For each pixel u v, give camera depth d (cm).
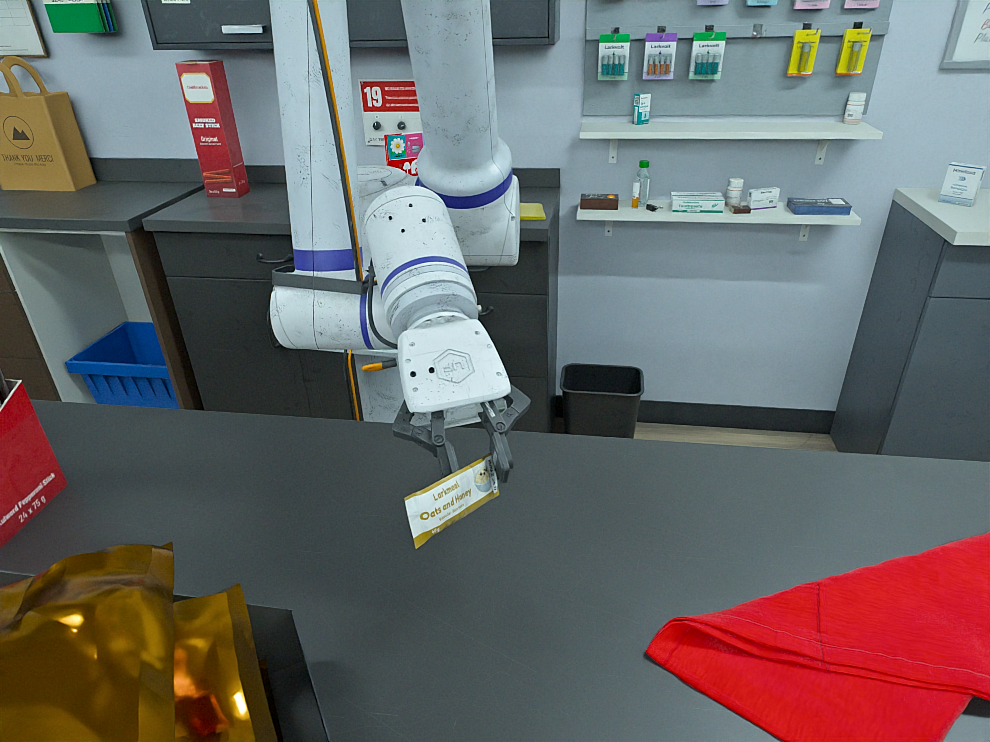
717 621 59.5
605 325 241.5
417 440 63.3
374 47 206.6
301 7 74.1
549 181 217.4
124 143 234.2
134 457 86.4
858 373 225.1
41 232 206.9
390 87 210.2
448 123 97.9
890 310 203.2
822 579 63.9
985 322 180.7
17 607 37.8
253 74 216.1
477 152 102.7
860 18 183.6
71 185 227.8
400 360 66.0
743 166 207.9
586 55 198.0
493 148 104.8
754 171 208.2
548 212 194.1
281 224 191.7
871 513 74.0
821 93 193.9
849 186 206.3
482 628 61.9
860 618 60.7
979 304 178.6
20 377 235.3
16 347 228.8
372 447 87.0
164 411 95.8
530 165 217.3
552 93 205.6
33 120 218.9
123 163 236.2
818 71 191.3
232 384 226.8
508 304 196.9
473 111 97.0
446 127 98.5
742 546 70.1
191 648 42.2
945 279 176.7
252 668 44.0
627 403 220.4
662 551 69.8
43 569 69.7
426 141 104.0
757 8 185.9
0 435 72.0
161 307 216.4
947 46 183.8
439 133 99.9
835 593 62.6
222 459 85.5
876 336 212.3
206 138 207.8
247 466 84.1
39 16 217.1
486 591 65.7
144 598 37.7
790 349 235.6
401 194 74.8
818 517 73.7
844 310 225.8
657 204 212.7
